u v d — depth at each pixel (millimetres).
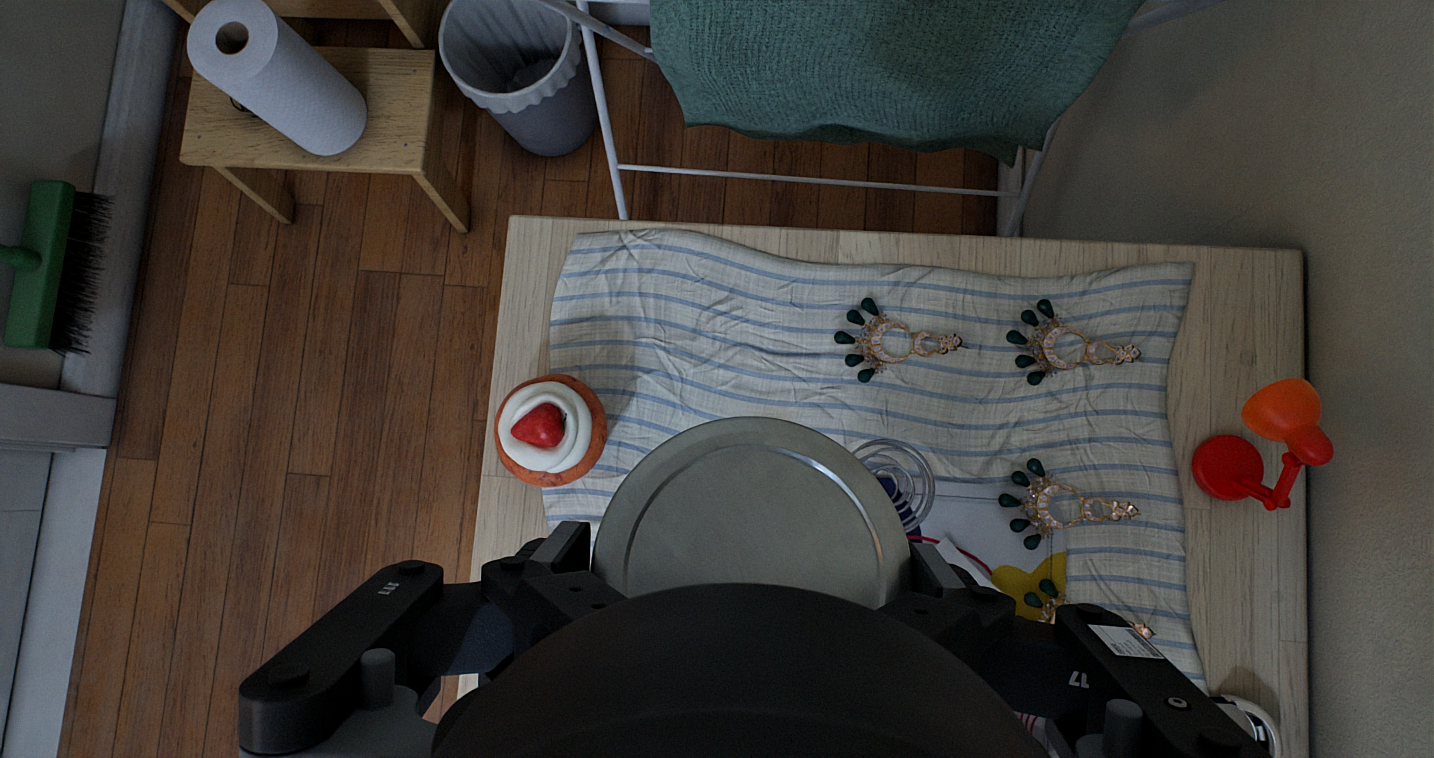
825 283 594
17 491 1471
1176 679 131
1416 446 461
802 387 587
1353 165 531
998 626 154
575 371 602
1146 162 859
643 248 610
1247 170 659
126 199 1545
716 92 691
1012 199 1360
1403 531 467
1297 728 531
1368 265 510
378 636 131
